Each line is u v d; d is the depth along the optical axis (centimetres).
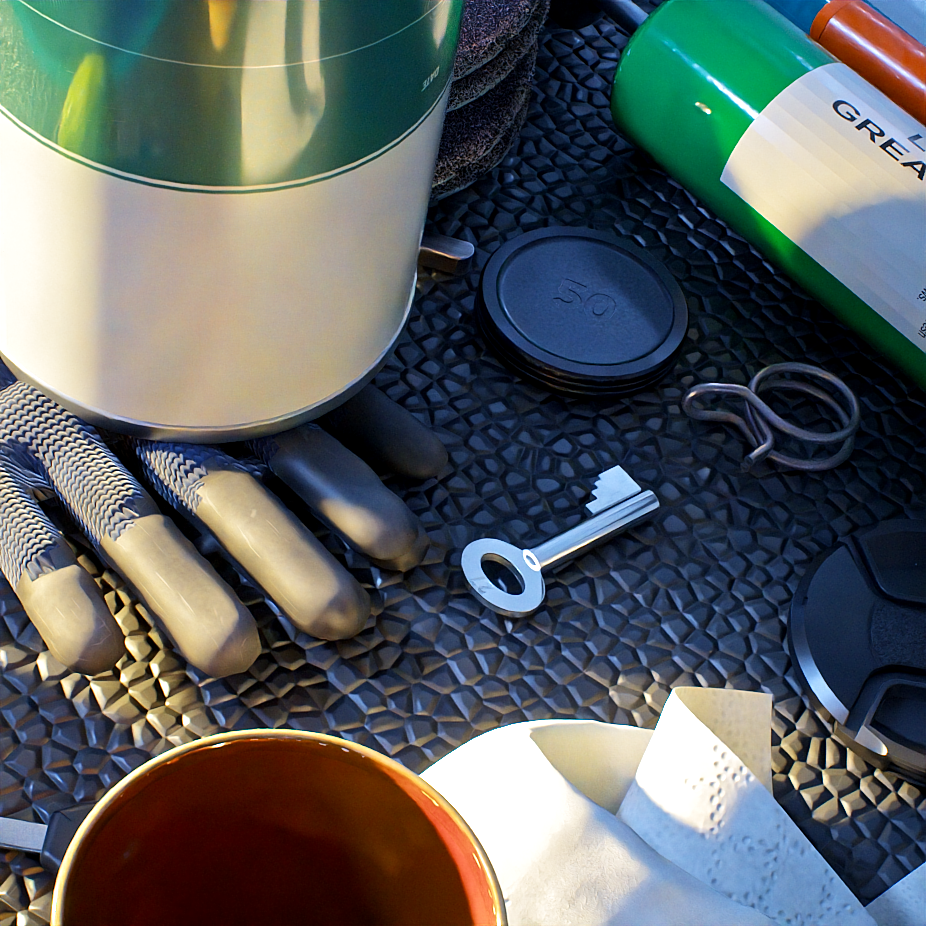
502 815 46.9
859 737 54.4
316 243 50.5
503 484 58.7
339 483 54.9
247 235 49.3
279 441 55.6
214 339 52.0
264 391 54.1
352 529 54.4
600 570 57.4
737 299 64.9
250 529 53.3
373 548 54.4
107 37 44.9
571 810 46.4
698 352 63.2
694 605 57.1
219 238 49.3
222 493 54.0
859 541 58.4
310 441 55.6
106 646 50.7
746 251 66.4
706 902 46.4
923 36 72.6
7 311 53.8
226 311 51.3
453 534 57.3
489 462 59.1
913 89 65.5
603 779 51.5
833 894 49.1
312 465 55.2
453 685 54.2
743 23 64.3
